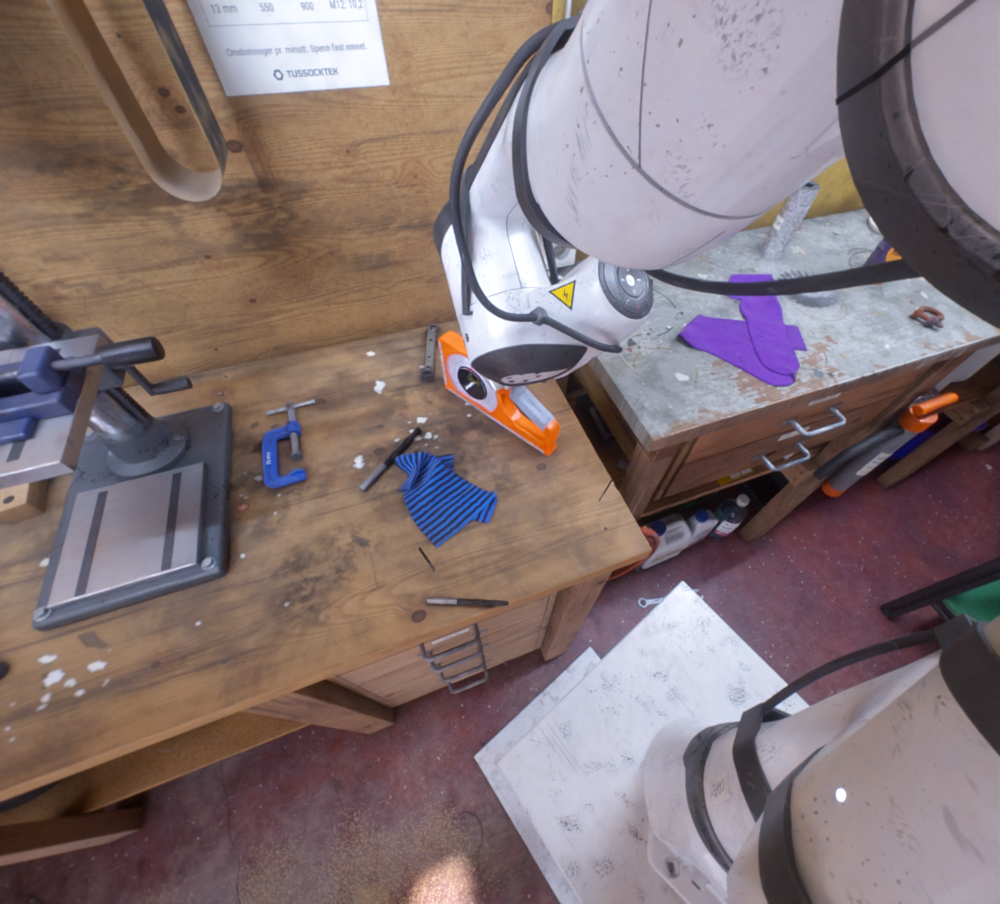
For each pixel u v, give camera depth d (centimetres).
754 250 100.2
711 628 58.6
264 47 53.8
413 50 59.0
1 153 52.8
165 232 64.8
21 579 59.3
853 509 170.6
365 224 73.9
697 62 12.3
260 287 75.7
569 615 93.0
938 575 155.4
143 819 109.9
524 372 38.8
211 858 106.0
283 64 55.5
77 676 52.7
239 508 66.7
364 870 105.6
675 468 82.3
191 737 104.2
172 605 57.9
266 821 110.4
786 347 79.3
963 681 14.6
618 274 37.1
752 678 55.1
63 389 42.4
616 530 66.5
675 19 12.0
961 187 5.3
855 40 5.9
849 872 16.8
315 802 112.9
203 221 65.4
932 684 17.1
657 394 71.7
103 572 56.9
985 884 13.7
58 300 66.6
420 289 87.0
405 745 120.7
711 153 14.1
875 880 16.1
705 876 40.8
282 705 67.7
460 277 38.5
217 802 112.3
